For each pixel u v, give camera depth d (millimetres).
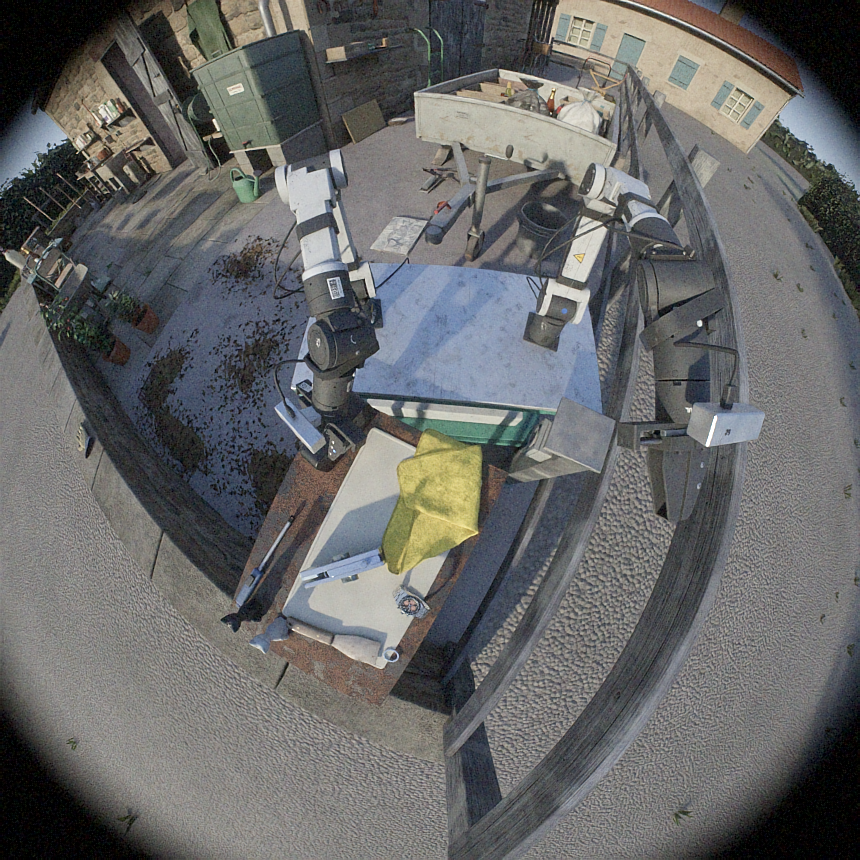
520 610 1111
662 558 1137
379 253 1551
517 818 145
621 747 147
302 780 780
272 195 1790
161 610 1042
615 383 710
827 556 961
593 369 655
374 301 690
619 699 203
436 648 1041
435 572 513
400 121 2050
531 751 874
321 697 595
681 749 723
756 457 1246
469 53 2035
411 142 1964
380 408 1007
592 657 1027
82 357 1388
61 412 821
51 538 1057
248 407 1326
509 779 811
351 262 484
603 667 1005
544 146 1049
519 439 1063
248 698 944
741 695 775
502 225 1618
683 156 460
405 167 1820
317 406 401
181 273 1612
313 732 911
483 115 997
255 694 957
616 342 1420
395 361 658
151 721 764
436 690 735
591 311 1423
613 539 1176
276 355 1395
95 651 856
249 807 630
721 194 2243
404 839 629
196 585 668
